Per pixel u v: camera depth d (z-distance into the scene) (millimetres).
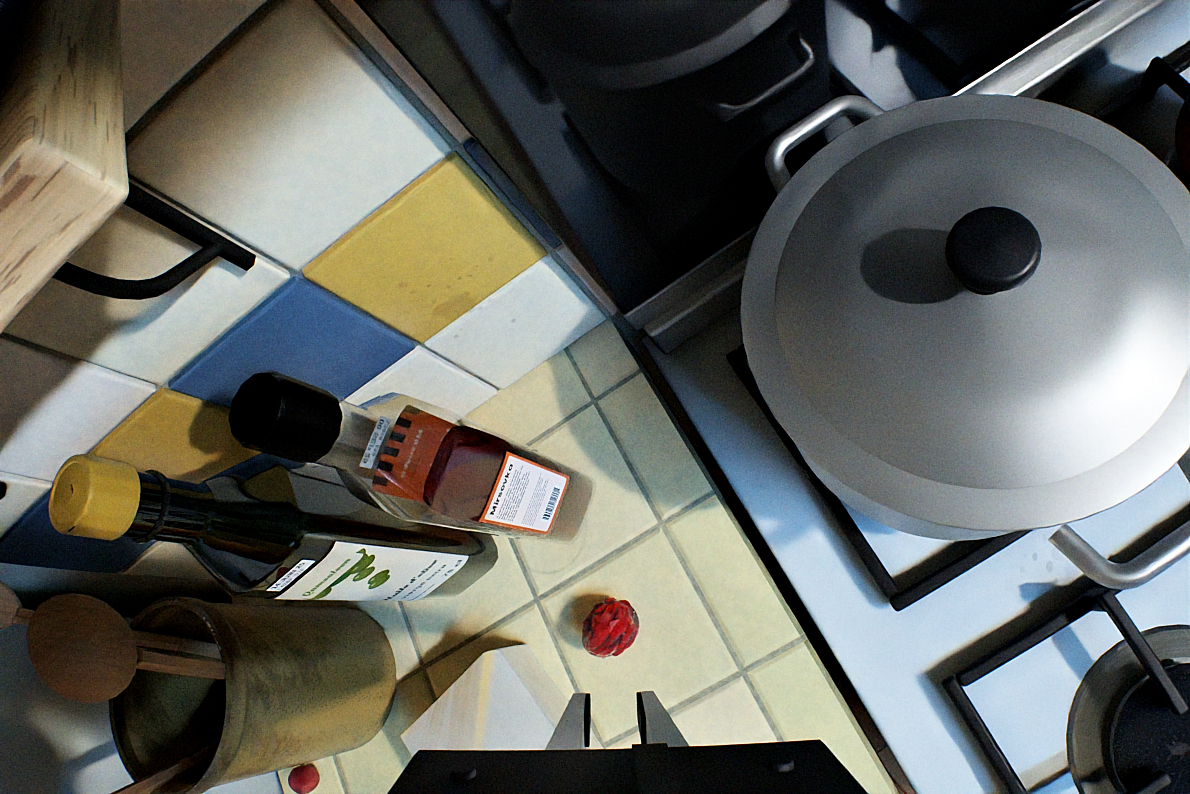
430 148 304
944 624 406
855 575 434
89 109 115
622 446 475
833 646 427
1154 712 329
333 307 360
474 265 385
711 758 151
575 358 510
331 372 405
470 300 409
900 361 277
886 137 320
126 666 270
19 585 441
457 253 370
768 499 469
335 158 284
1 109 109
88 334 292
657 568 441
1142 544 376
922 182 295
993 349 264
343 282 347
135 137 232
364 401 446
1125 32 431
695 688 411
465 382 485
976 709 385
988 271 246
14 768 346
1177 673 330
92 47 127
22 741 363
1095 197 266
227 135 250
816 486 443
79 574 469
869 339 285
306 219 303
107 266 269
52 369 296
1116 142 279
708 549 433
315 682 408
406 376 445
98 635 255
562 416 500
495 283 407
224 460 425
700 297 484
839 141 330
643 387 482
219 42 220
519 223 373
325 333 373
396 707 481
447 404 499
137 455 378
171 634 410
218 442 407
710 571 428
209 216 276
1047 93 456
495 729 403
